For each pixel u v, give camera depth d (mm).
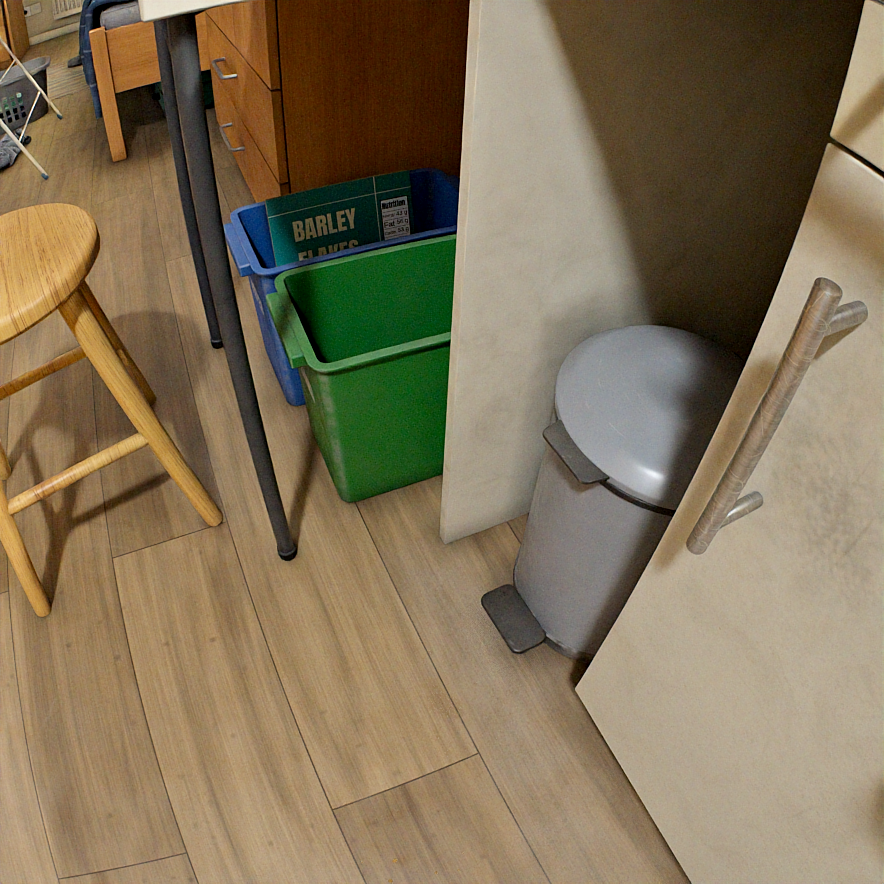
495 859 642
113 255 1429
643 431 575
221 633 825
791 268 259
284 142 1050
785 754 341
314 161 1102
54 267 616
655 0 452
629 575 650
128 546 904
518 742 744
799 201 729
